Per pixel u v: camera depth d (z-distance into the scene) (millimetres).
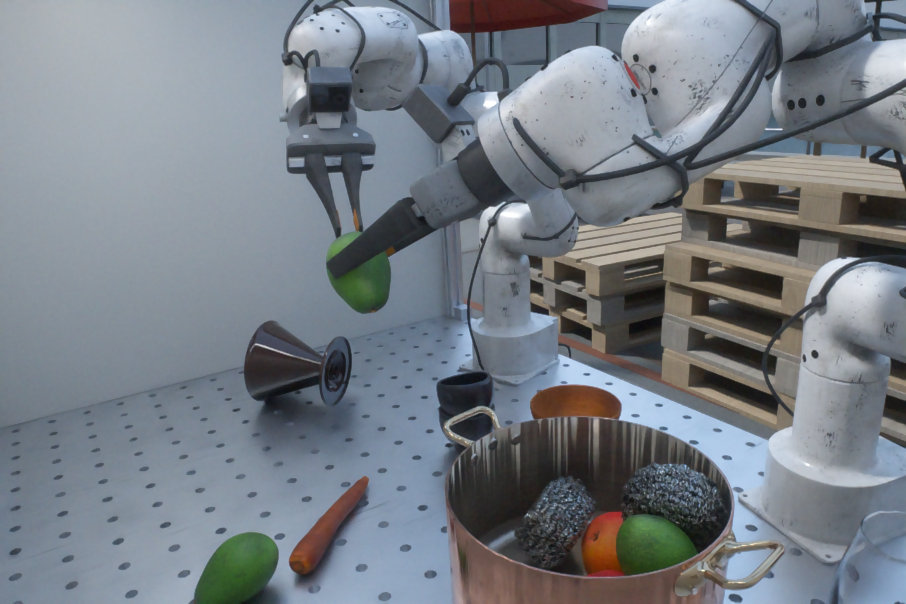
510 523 678
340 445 881
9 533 715
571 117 424
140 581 633
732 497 511
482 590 487
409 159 1271
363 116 1198
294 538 691
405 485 779
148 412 1008
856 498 601
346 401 1013
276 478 808
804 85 508
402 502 746
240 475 821
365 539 684
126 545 689
